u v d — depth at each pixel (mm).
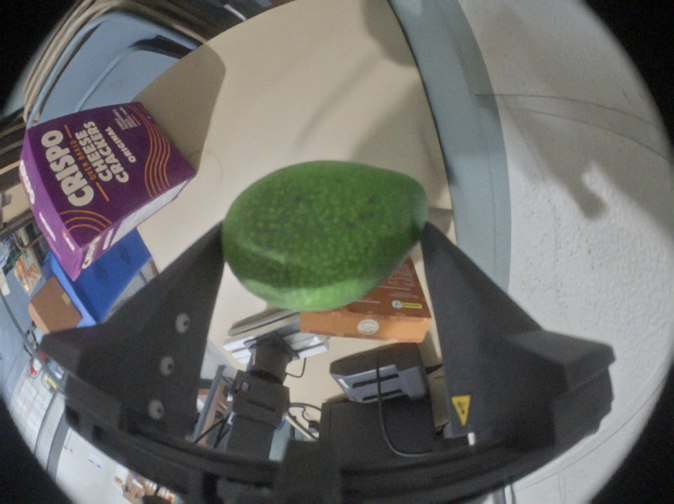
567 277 102
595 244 72
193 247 82
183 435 64
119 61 292
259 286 81
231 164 307
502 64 95
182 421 66
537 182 115
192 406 75
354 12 202
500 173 162
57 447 319
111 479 1331
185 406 70
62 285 642
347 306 253
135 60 332
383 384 444
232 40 222
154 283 67
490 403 54
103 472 1291
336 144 290
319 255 74
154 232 363
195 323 80
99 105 395
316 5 198
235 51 231
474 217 251
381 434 436
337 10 202
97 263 861
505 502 131
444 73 182
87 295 761
